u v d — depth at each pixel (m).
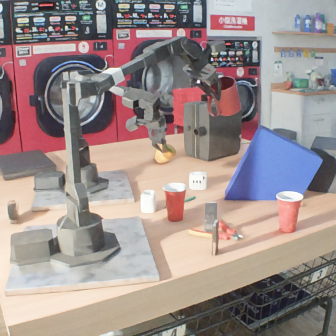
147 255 1.066
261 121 4.739
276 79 4.697
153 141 1.444
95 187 1.575
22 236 1.060
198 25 3.991
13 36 3.198
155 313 0.986
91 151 2.248
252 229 1.243
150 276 0.968
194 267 1.037
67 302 0.895
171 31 3.882
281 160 1.421
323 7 4.795
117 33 3.634
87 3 3.420
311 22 4.754
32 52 3.319
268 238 1.180
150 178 1.757
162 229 1.263
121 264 1.023
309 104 4.310
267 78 4.628
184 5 3.858
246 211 1.381
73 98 0.979
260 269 1.128
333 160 1.481
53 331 0.862
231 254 1.097
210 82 1.147
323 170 1.508
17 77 3.312
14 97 3.342
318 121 4.442
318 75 4.497
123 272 0.986
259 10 4.346
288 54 4.695
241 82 4.354
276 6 4.444
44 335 0.854
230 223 1.291
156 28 3.804
